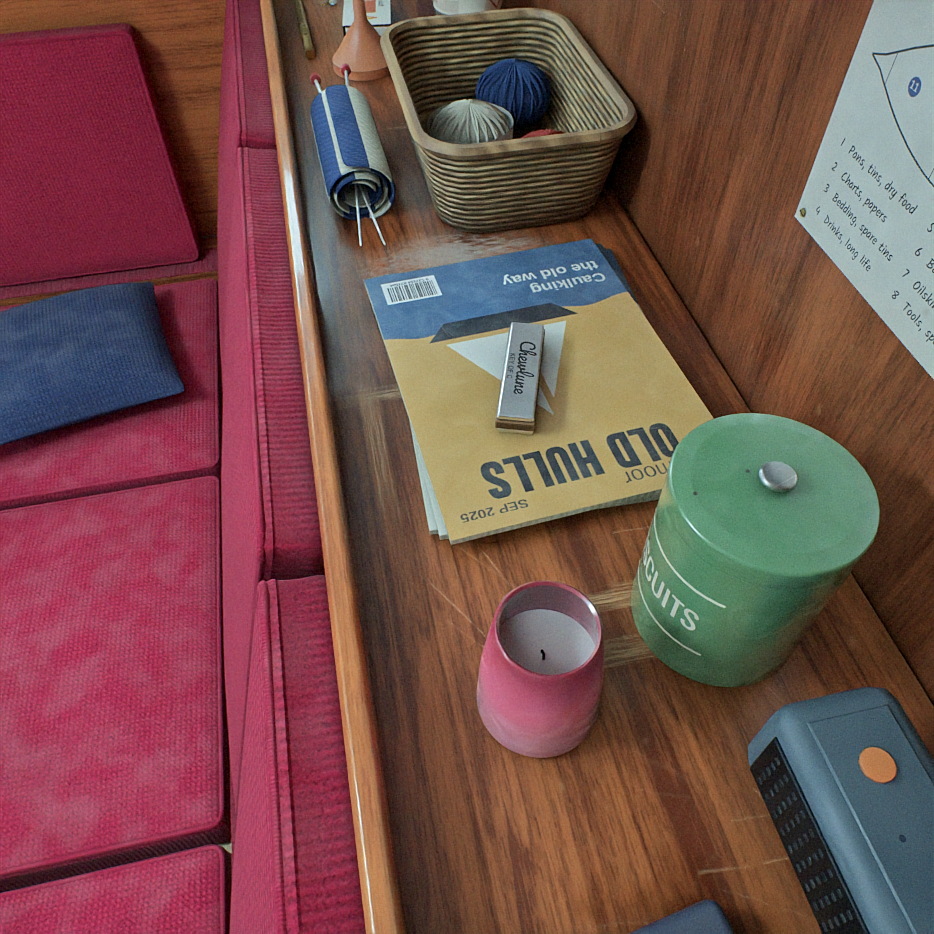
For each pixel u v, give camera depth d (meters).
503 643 0.404
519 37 0.835
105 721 1.028
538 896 0.374
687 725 0.427
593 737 0.423
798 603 0.364
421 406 0.561
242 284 0.747
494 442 0.538
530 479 0.516
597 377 0.578
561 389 0.571
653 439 0.539
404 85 0.709
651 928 0.348
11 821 0.957
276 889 0.402
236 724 0.819
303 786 0.439
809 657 0.452
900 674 0.445
